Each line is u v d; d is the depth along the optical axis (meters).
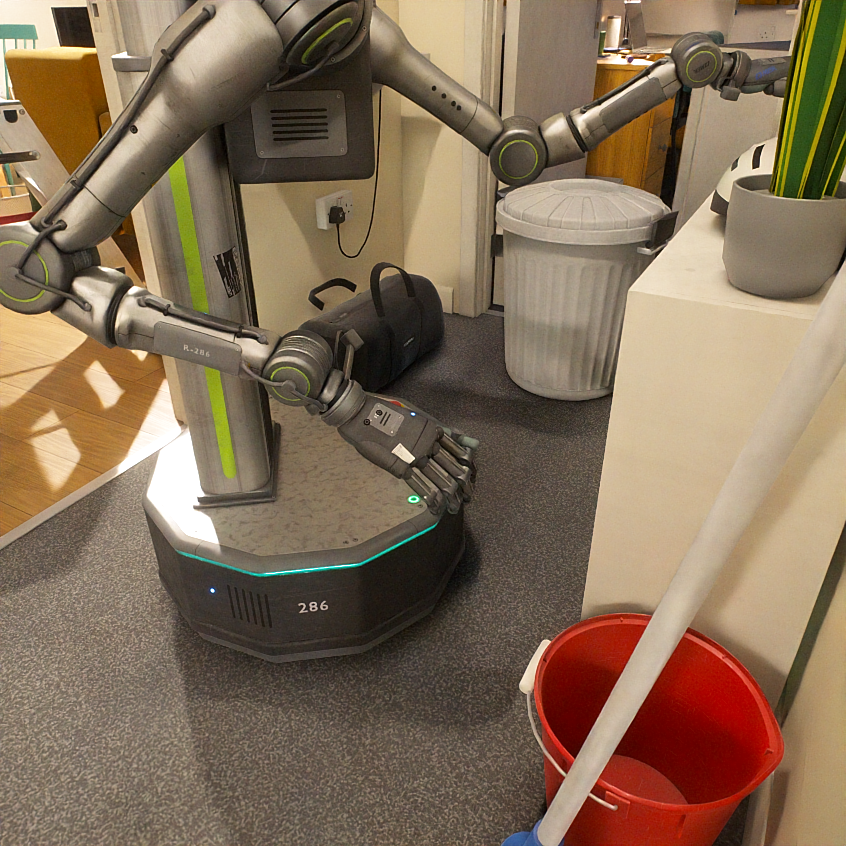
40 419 1.983
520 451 1.821
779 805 0.849
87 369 2.249
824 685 0.771
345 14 0.723
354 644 1.192
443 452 0.915
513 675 1.221
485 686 1.202
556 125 1.268
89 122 2.981
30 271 0.810
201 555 1.122
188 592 1.187
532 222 1.791
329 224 2.121
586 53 2.766
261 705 1.174
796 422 0.380
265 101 0.860
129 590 1.406
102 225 0.812
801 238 0.744
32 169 1.960
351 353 0.949
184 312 0.860
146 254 1.732
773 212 0.744
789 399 0.376
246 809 1.024
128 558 1.486
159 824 1.006
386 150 2.352
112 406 2.043
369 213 2.354
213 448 1.164
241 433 1.158
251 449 1.180
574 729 1.047
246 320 1.093
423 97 1.244
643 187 3.283
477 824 1.002
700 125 2.486
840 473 0.800
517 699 1.180
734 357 0.800
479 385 2.132
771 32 3.932
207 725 1.143
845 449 0.786
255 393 1.151
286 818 1.012
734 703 0.920
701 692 0.971
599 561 1.024
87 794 1.045
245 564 1.095
